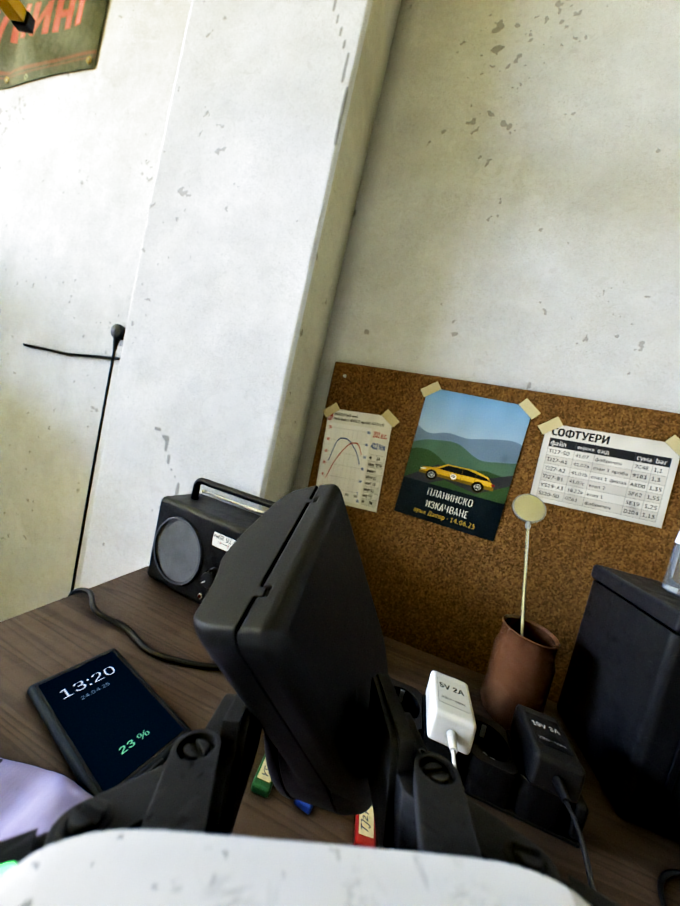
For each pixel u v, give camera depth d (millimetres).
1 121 982
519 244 546
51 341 893
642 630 297
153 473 612
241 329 558
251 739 90
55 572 878
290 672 68
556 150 530
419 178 597
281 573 79
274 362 538
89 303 850
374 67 563
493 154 559
